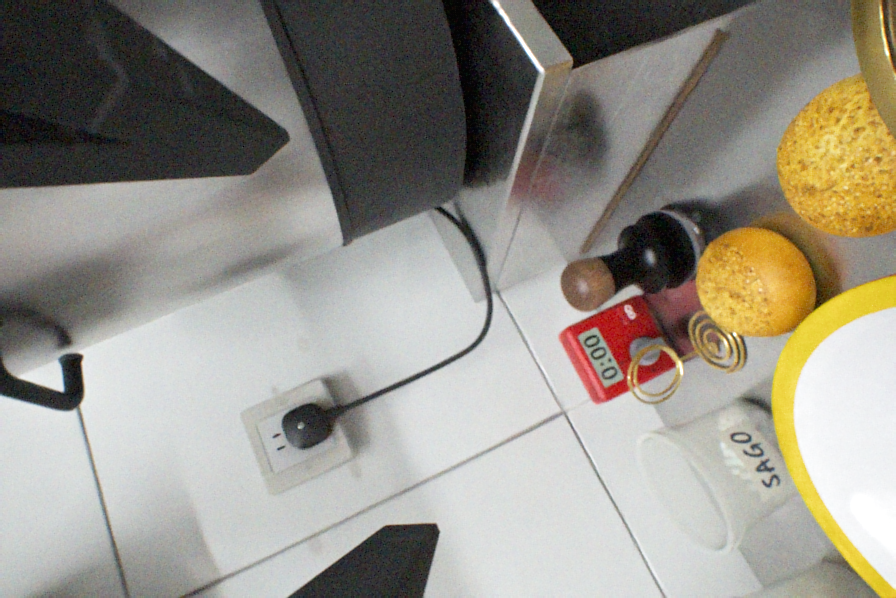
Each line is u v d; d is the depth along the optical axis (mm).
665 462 514
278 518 487
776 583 371
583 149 334
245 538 480
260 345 542
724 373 401
